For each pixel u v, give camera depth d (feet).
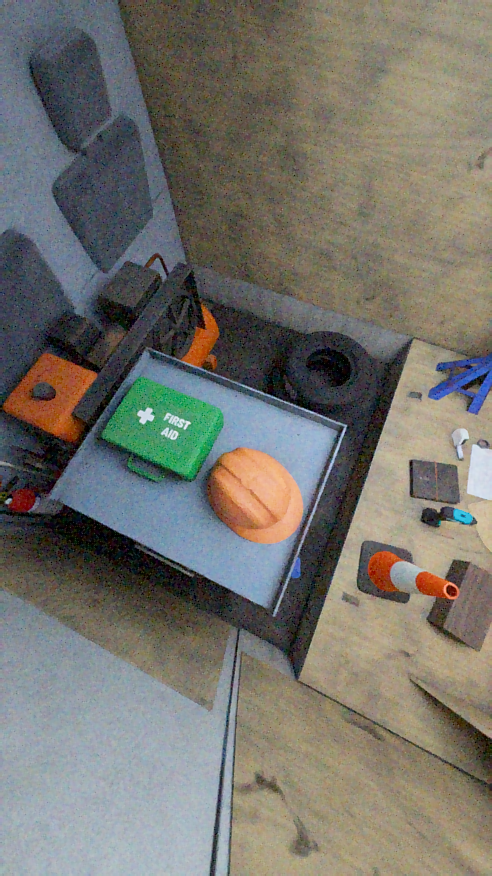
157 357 2.651
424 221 3.348
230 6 2.497
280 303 5.504
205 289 6.049
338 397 4.278
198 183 4.087
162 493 2.284
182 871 1.155
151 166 3.895
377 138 2.869
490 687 3.335
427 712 3.275
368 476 4.149
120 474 2.342
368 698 3.329
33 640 2.089
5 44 2.200
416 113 2.608
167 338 3.561
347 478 5.008
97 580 3.638
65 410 2.791
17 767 1.238
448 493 3.947
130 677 2.204
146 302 3.407
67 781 1.278
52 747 1.394
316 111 2.878
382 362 5.729
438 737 3.203
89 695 1.830
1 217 2.607
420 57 2.323
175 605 4.026
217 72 2.924
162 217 4.470
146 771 1.506
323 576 4.173
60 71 2.350
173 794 1.453
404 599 3.582
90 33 2.667
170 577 4.572
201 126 3.423
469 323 4.247
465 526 3.902
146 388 2.252
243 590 2.050
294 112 2.955
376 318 4.862
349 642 3.508
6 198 2.585
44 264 2.989
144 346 3.386
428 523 3.854
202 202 4.326
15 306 2.898
